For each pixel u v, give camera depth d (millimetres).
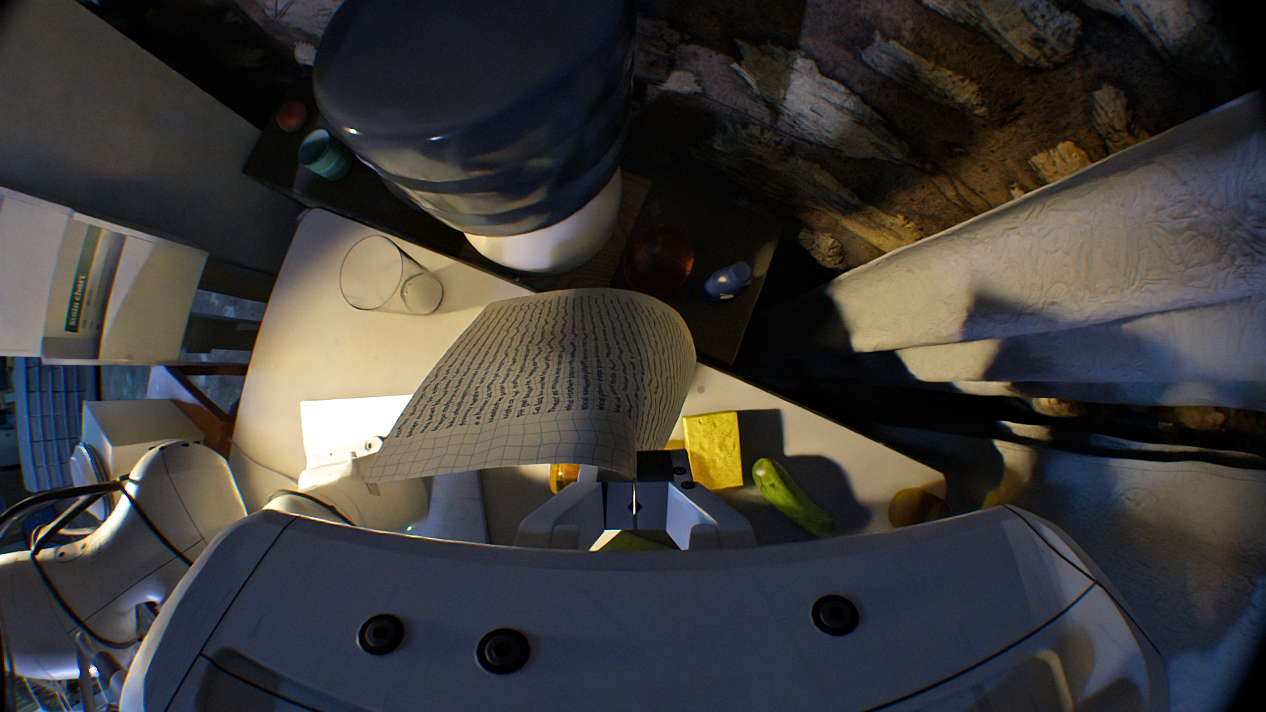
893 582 56
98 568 115
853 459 553
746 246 743
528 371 153
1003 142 293
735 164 621
